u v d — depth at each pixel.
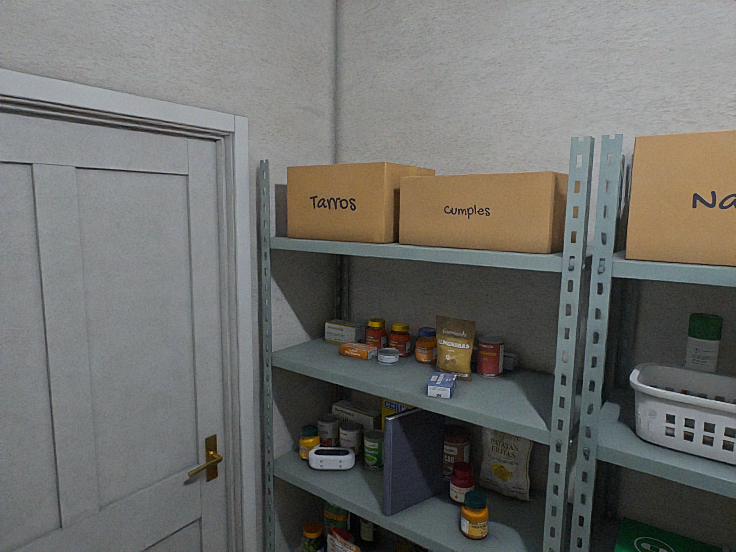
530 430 1.079
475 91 1.496
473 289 1.568
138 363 1.364
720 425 0.916
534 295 1.453
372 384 1.331
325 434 1.717
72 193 1.174
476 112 1.501
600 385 0.979
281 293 1.686
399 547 1.633
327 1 1.736
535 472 1.509
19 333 1.123
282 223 1.659
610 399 1.239
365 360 1.533
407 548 1.628
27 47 1.024
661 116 1.217
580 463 1.019
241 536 1.641
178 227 1.424
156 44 1.247
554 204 1.069
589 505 1.017
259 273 1.597
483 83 1.478
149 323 1.379
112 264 1.280
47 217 1.135
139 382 1.371
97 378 1.276
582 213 0.965
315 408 1.891
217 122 1.399
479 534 1.262
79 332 1.216
